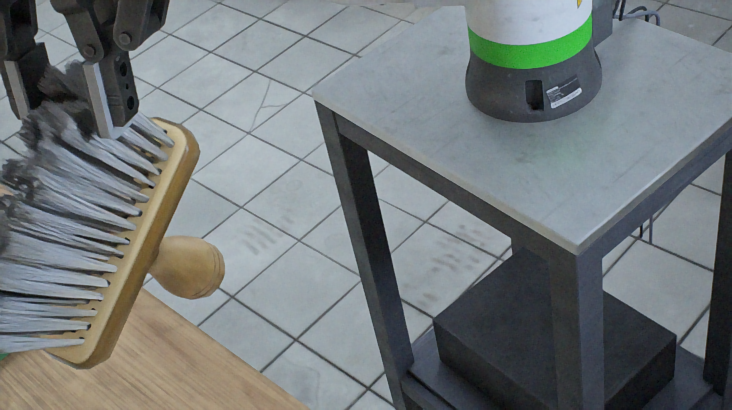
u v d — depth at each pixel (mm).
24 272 420
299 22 2777
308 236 2083
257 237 2110
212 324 1936
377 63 1169
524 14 951
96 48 390
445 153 1017
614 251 1892
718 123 976
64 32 2985
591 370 1028
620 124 1002
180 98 2585
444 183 1023
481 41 1006
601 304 973
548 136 1008
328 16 2773
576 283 921
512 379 1319
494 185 965
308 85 2523
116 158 469
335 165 1222
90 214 447
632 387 1303
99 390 698
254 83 2577
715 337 1307
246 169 2300
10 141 2574
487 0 957
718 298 1255
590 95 1035
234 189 2250
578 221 906
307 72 2571
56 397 701
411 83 1125
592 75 1033
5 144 2567
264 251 2072
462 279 1908
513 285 1447
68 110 416
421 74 1135
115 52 395
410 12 2710
